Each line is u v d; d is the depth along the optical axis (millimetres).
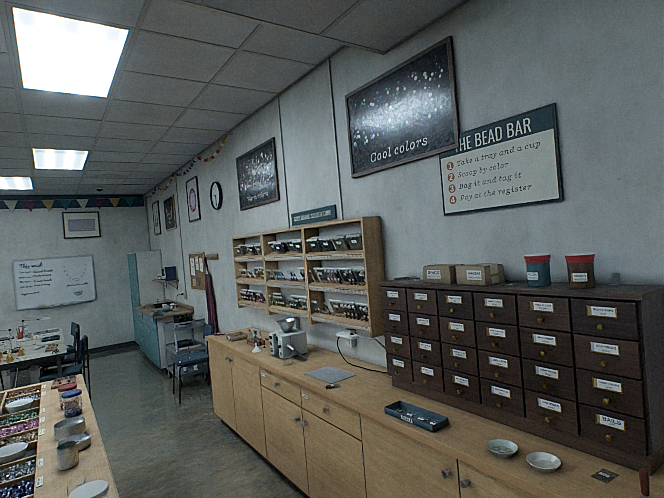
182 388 5410
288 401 2799
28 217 7432
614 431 1388
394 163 2455
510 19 1821
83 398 2583
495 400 1761
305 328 3523
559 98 1676
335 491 2391
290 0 1862
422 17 2102
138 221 8467
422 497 1802
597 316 1403
